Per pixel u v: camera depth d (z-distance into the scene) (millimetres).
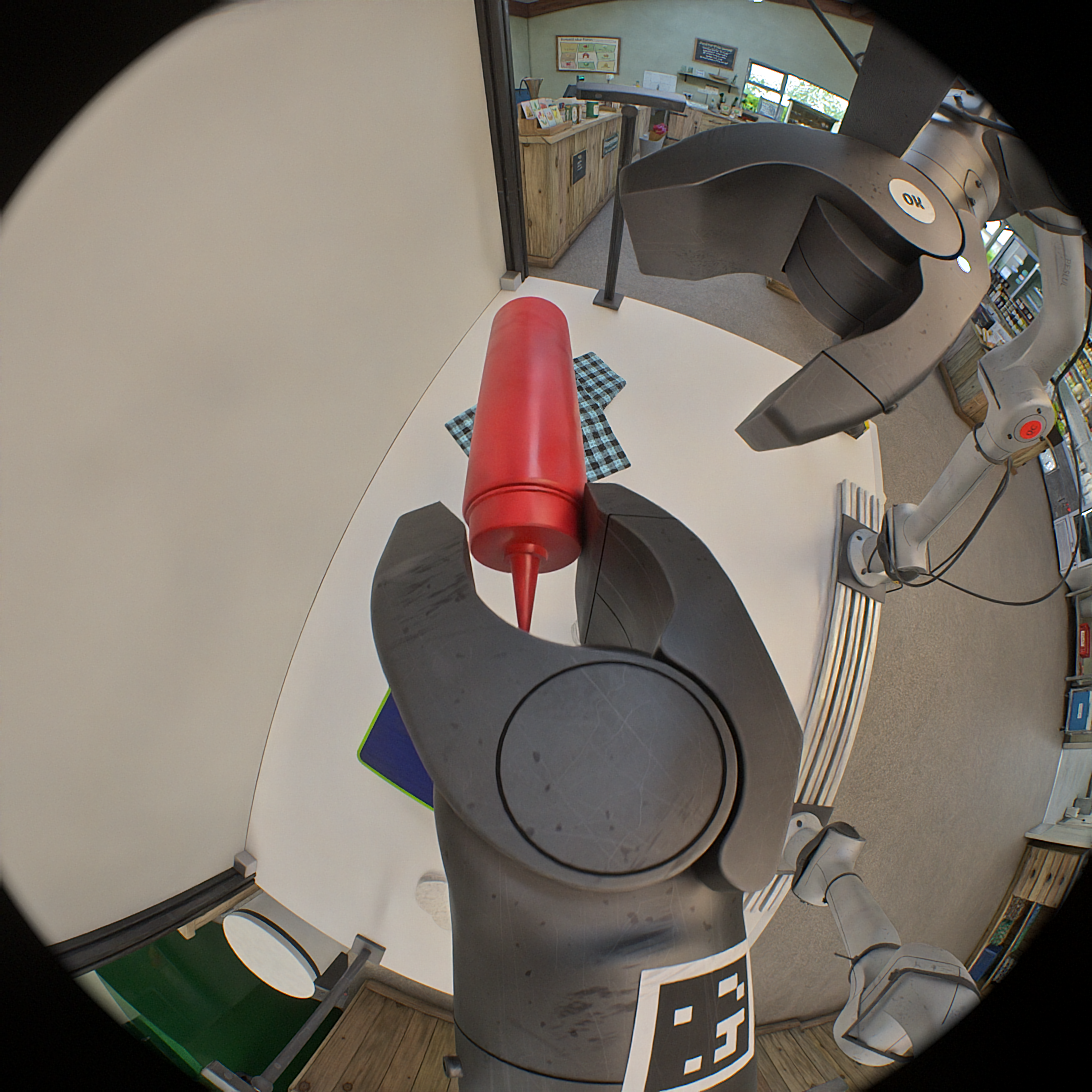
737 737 51
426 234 419
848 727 410
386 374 513
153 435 198
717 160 58
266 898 548
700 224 86
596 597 128
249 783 423
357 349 427
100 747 153
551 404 149
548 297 712
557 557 147
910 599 1247
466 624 70
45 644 103
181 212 110
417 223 388
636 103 255
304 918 356
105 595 176
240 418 296
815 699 438
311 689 494
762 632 495
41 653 98
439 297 541
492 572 539
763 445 112
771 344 1706
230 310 221
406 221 367
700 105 2152
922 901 619
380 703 488
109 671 180
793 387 76
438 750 51
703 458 581
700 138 57
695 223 86
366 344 439
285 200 196
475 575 539
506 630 69
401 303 462
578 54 1923
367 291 385
